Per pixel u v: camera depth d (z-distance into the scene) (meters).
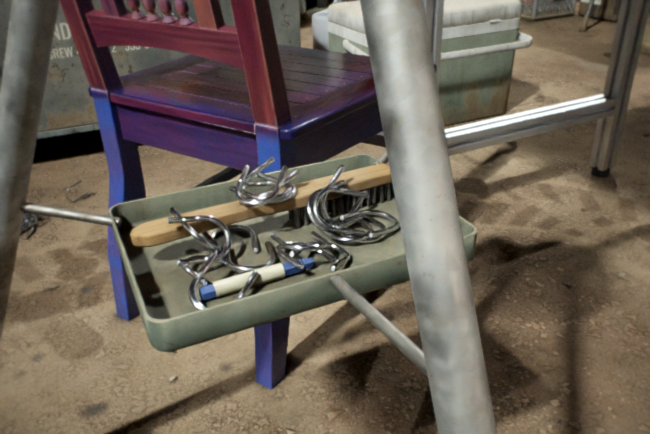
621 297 1.209
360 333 1.129
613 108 1.611
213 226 0.582
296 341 1.115
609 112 1.602
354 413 0.958
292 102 0.945
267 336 0.969
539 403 0.968
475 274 1.291
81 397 1.009
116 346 1.119
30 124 0.553
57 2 0.509
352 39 1.959
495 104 2.155
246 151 0.911
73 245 1.450
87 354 1.102
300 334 1.132
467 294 0.340
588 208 1.540
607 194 1.608
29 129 0.556
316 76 1.074
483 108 2.139
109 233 1.130
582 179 1.695
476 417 0.343
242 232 0.626
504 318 1.157
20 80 0.526
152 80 1.077
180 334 0.462
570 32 3.345
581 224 1.470
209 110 0.920
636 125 2.054
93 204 1.641
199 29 0.833
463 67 2.027
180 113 0.941
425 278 0.337
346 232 0.602
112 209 0.619
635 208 1.535
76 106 1.835
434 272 0.334
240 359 1.077
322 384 1.016
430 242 0.332
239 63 0.828
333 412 0.962
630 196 1.594
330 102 0.939
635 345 1.083
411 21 0.319
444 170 0.331
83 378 1.048
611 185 1.656
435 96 0.329
